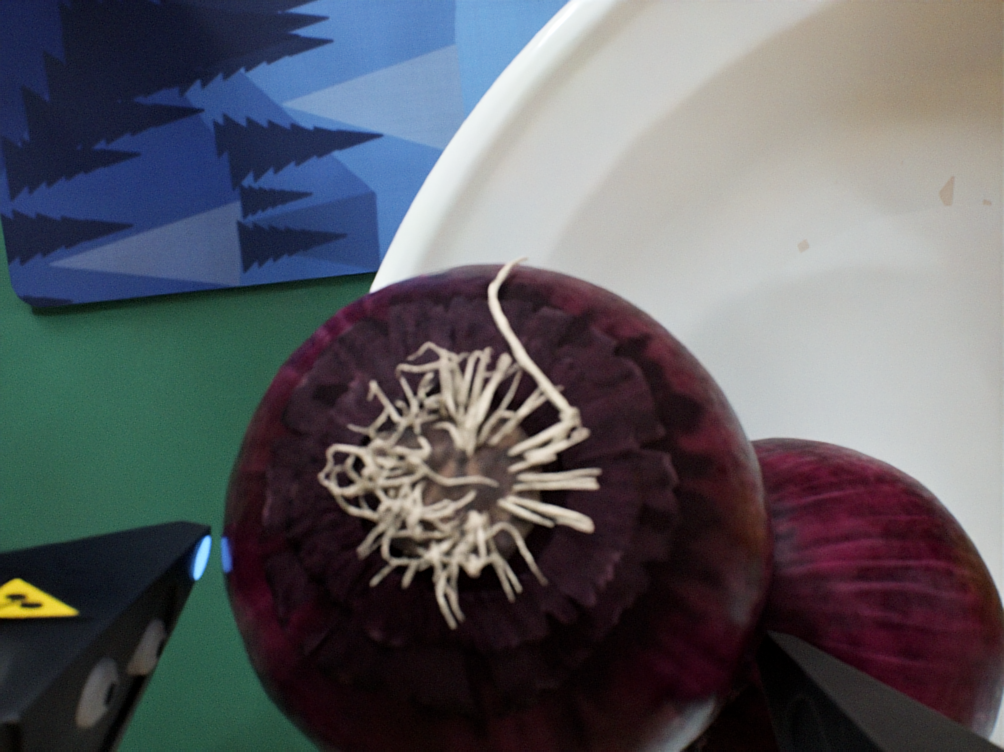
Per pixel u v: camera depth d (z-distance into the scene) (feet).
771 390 0.650
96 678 0.242
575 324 0.308
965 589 0.444
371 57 0.644
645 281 0.614
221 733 0.691
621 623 0.265
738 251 0.635
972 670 0.433
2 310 0.667
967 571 0.452
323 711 0.292
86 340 0.669
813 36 0.516
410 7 0.642
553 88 0.472
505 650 0.253
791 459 0.492
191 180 0.650
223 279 0.655
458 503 0.238
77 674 0.231
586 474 0.260
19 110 0.645
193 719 0.690
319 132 0.648
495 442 0.251
